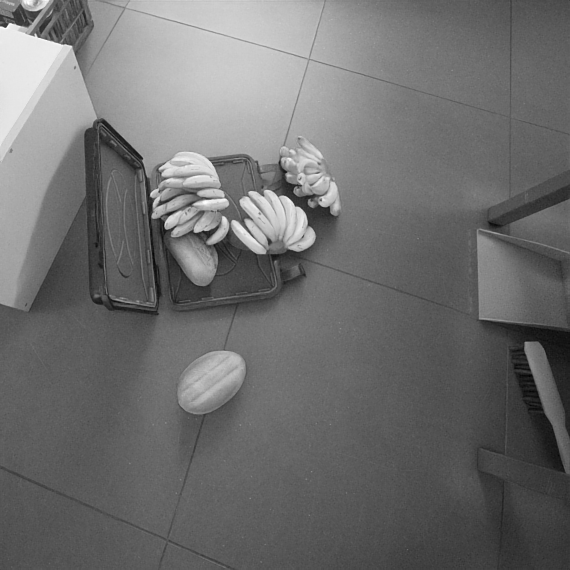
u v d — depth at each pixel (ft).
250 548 2.579
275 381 2.993
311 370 3.029
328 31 4.465
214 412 2.900
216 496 2.691
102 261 2.404
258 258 3.334
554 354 3.107
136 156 3.458
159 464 2.761
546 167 3.803
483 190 3.688
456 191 3.678
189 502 2.675
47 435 2.818
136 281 2.969
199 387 2.740
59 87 2.537
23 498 2.665
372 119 3.989
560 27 4.577
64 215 3.264
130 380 2.977
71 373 2.988
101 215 2.537
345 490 2.718
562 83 4.235
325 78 4.189
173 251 3.105
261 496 2.696
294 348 3.092
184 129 3.895
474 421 2.905
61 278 3.279
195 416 2.887
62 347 3.061
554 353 3.110
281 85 4.139
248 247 3.088
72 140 2.967
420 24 4.544
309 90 4.120
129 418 2.873
